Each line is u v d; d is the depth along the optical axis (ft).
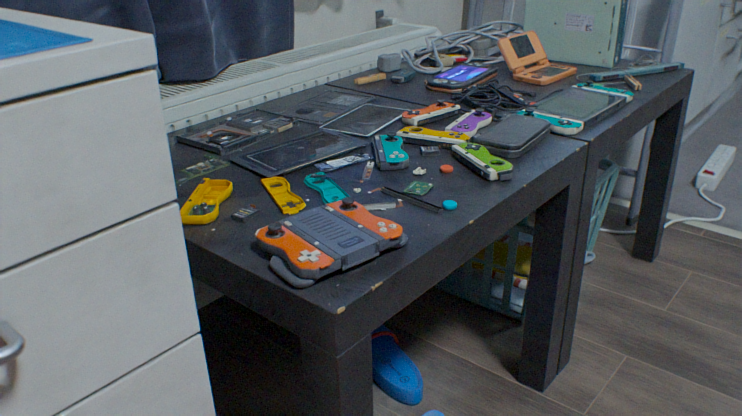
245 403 3.622
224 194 2.571
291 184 2.717
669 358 3.870
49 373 1.518
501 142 2.925
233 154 3.051
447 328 4.211
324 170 2.846
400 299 2.135
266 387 3.739
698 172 6.418
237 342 4.127
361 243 2.079
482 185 2.662
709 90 6.654
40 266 1.430
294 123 3.390
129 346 1.681
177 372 1.836
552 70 4.216
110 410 1.687
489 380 3.748
